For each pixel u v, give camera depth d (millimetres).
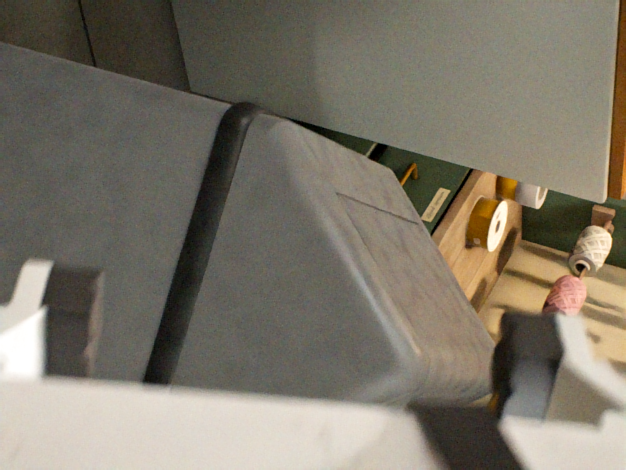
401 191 1562
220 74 2375
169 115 1324
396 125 2255
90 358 253
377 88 2216
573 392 251
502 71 2064
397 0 2064
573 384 251
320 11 2156
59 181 1361
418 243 1482
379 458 208
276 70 2300
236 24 2268
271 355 1260
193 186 1306
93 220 1342
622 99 2019
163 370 1291
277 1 2186
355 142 2540
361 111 2272
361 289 1237
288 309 1258
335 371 1236
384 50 2150
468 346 1404
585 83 2004
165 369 1291
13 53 1402
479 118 2155
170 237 1310
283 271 1264
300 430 211
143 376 1305
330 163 1348
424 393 1288
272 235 1272
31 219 1368
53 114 1371
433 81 2146
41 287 251
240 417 211
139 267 1319
